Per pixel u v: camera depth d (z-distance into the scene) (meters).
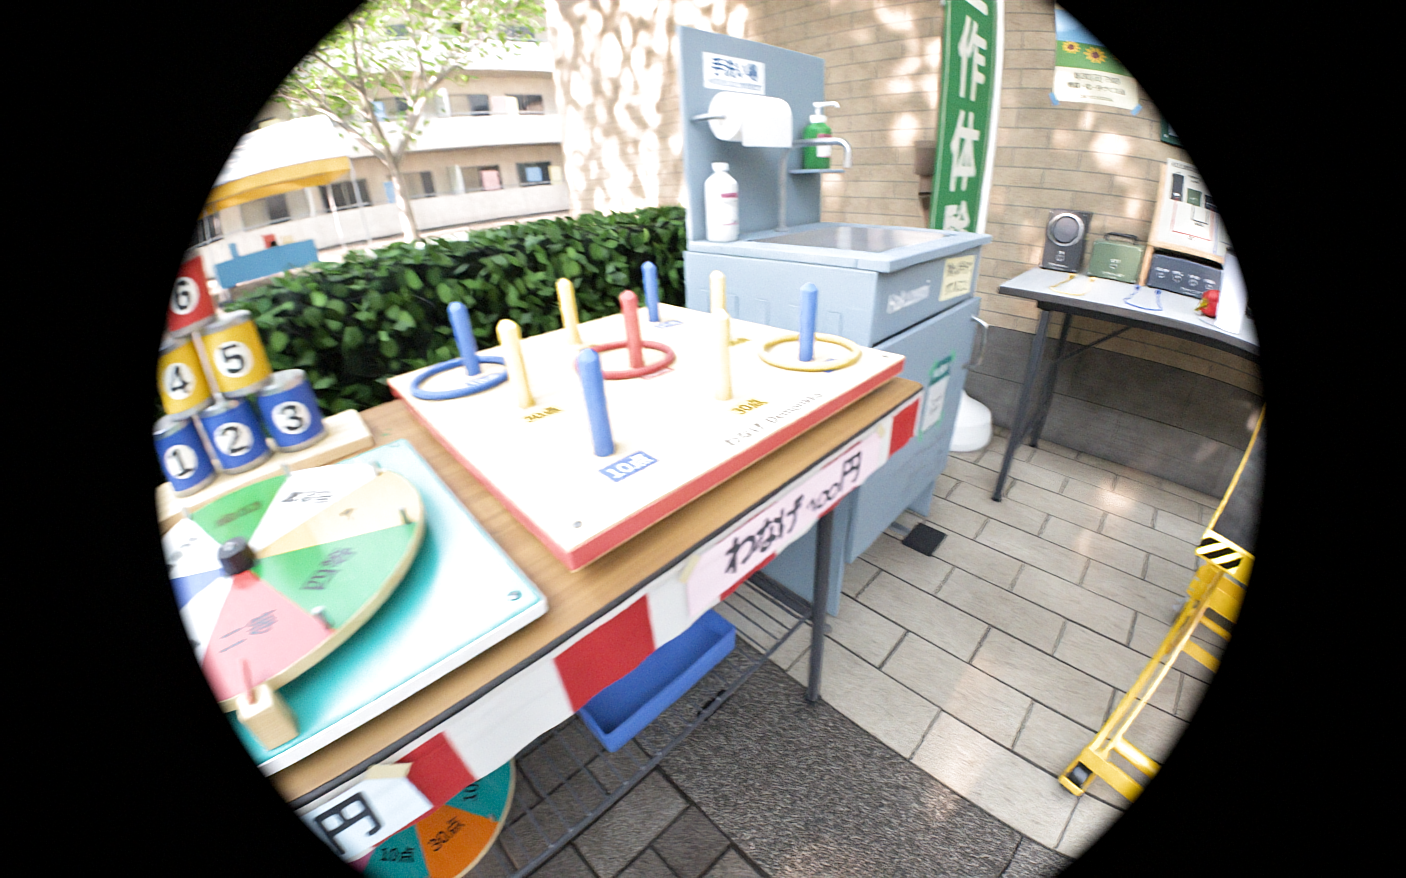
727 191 0.993
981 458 1.797
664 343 0.772
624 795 0.844
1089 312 1.175
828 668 1.065
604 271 1.186
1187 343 1.409
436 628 0.310
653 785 0.857
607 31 2.713
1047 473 1.685
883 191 1.991
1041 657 1.037
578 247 1.104
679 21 2.340
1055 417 1.831
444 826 0.547
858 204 2.094
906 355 0.930
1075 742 0.850
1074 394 1.749
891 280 0.831
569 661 0.343
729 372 0.553
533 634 0.337
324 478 0.437
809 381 0.608
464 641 0.301
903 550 1.387
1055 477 1.660
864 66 1.825
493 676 0.306
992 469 1.728
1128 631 1.063
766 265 0.940
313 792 0.228
